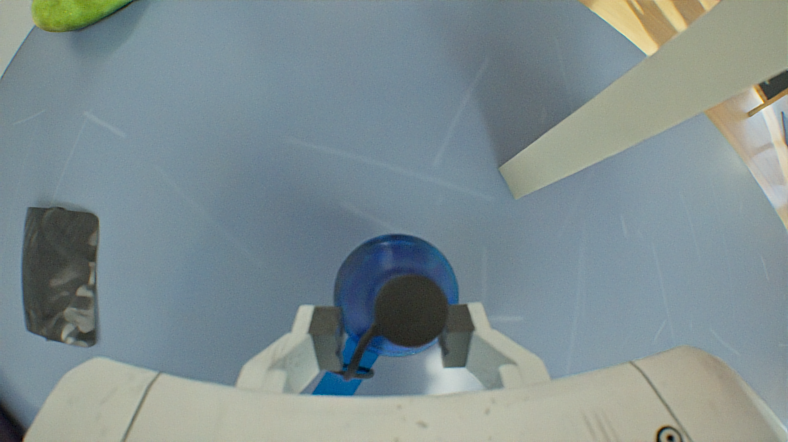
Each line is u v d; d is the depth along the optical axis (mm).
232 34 196
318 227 187
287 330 177
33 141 163
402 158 198
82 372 56
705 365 63
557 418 60
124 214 171
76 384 52
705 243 223
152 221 174
